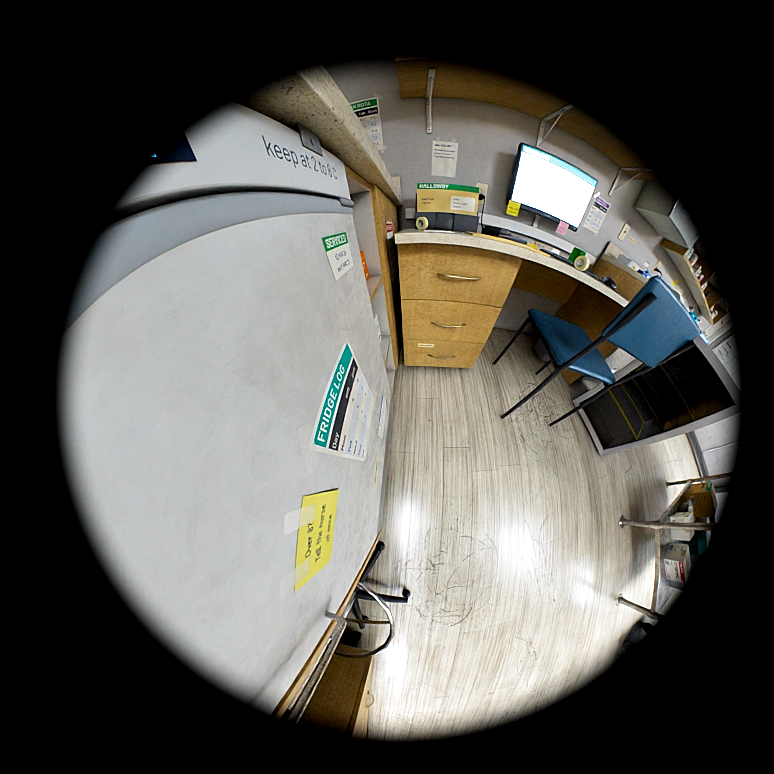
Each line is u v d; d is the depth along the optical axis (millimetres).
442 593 351
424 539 500
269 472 71
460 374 913
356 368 226
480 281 403
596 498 394
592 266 389
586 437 591
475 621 238
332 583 107
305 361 110
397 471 666
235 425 52
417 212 403
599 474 454
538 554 358
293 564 67
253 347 61
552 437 643
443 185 292
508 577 336
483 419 754
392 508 582
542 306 834
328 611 76
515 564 364
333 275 128
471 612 272
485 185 293
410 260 377
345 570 148
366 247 300
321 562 99
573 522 381
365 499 280
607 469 447
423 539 500
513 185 224
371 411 327
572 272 226
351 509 202
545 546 368
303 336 103
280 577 51
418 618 286
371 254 319
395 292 621
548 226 350
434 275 416
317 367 128
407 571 425
